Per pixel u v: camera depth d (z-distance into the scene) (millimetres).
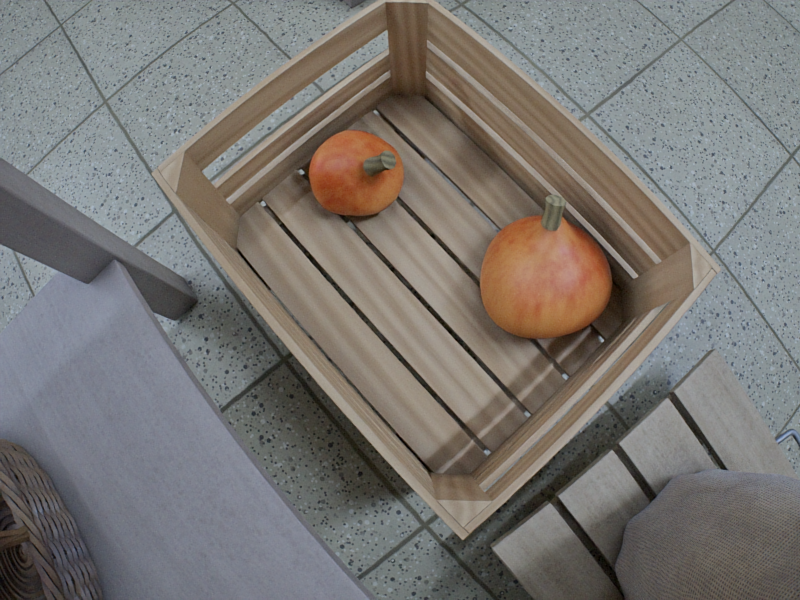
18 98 839
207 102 817
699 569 361
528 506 683
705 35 845
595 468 583
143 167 795
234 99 816
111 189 788
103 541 450
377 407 611
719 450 582
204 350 732
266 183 645
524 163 625
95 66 846
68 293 505
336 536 678
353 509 686
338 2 856
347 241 652
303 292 640
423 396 613
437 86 648
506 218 656
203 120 810
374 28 539
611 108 806
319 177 597
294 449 703
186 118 811
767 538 327
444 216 657
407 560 670
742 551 336
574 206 592
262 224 658
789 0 872
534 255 539
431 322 631
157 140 804
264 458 701
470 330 628
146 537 452
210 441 473
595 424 705
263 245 653
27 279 759
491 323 629
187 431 475
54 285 507
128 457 469
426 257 647
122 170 795
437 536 677
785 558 297
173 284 666
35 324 498
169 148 800
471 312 632
